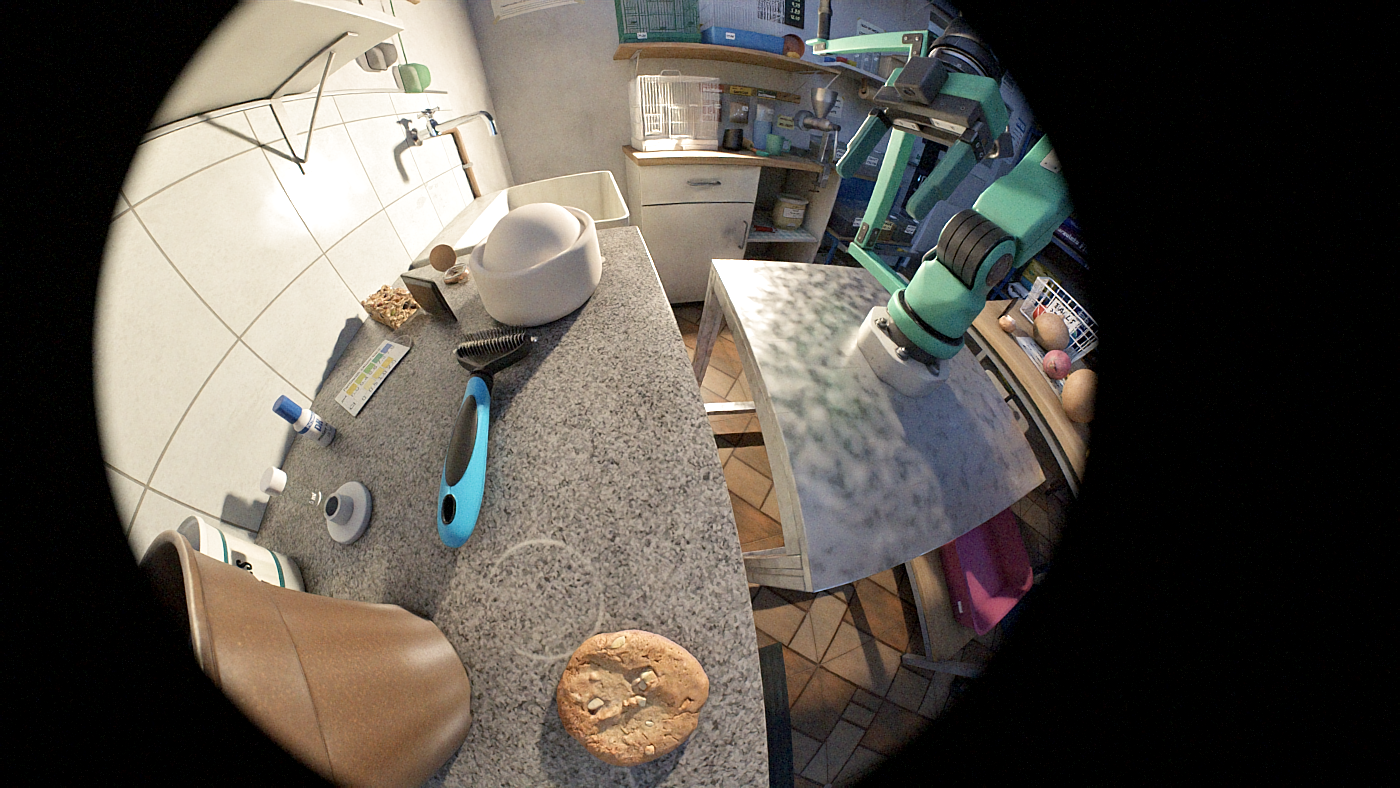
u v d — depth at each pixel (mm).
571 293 291
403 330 348
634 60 881
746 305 430
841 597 519
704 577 130
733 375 1212
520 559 151
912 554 141
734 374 1215
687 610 119
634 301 313
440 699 66
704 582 128
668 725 67
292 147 202
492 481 191
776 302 426
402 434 228
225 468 134
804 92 879
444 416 238
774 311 412
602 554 150
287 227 231
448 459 175
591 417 220
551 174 1342
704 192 1004
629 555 147
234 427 156
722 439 1017
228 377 156
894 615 394
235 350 167
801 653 442
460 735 60
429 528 167
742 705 71
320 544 150
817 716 271
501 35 746
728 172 928
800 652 445
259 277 197
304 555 141
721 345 1344
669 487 174
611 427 212
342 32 117
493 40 760
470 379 224
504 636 116
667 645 101
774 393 313
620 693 85
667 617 118
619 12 622
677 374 237
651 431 205
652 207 1066
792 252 1419
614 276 354
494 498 182
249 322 187
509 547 157
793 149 942
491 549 156
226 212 135
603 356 263
